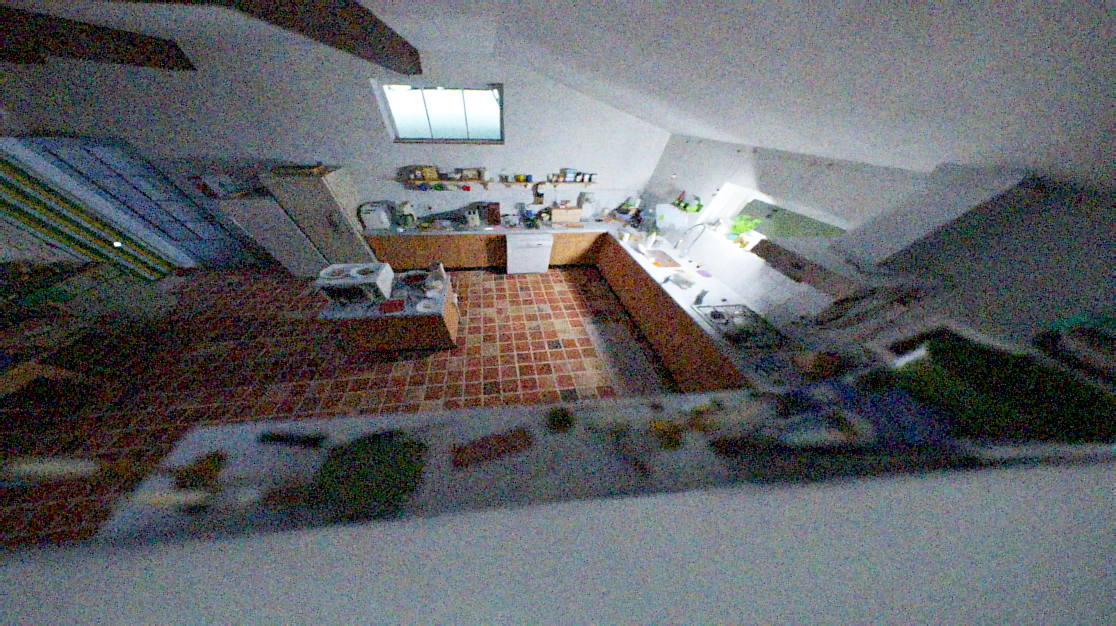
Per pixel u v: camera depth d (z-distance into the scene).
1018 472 0.376
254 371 2.371
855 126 1.024
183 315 2.965
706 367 1.885
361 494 0.481
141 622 0.138
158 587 0.194
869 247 1.260
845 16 0.541
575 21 1.035
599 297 3.392
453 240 3.301
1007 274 1.037
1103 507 0.192
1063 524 0.164
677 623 0.101
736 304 2.072
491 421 0.670
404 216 3.235
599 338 2.780
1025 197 0.956
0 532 1.469
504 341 2.729
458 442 0.627
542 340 2.752
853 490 0.355
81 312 2.342
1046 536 0.151
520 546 0.223
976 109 0.671
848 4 0.511
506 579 0.158
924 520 0.204
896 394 0.561
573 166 3.119
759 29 0.679
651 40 0.955
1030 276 0.993
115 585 0.213
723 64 0.931
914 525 0.193
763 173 1.940
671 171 2.924
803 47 0.684
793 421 0.555
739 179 2.129
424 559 0.202
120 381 2.264
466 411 0.691
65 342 1.798
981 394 0.495
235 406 2.098
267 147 2.706
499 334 2.811
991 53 0.500
